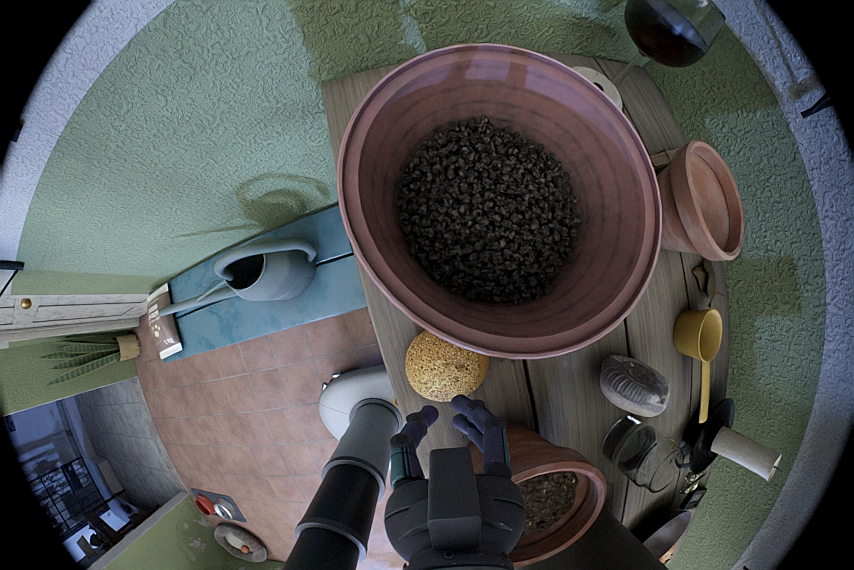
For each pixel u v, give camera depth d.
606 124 0.163
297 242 0.489
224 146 0.294
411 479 0.102
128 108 0.119
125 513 0.883
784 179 0.105
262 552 1.017
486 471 0.098
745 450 0.142
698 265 0.259
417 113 0.189
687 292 0.261
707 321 0.233
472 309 0.199
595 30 0.209
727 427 0.208
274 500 1.101
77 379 0.546
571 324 0.162
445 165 0.221
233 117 0.249
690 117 0.235
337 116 0.254
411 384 0.237
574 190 0.233
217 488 1.095
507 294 0.228
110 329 0.838
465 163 0.221
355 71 0.262
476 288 0.221
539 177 0.236
